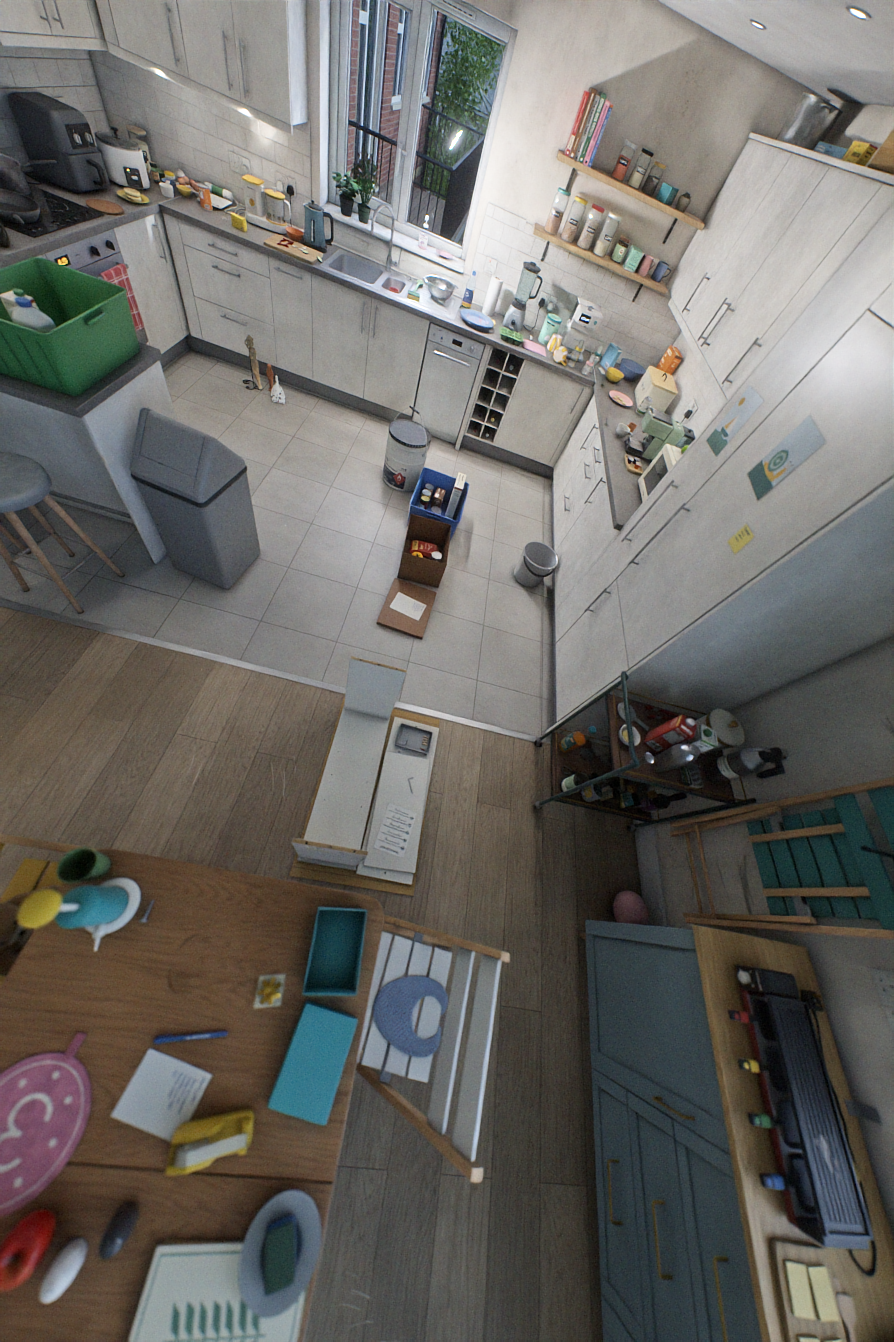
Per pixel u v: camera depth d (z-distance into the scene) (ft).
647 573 5.924
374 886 5.757
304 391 11.683
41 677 6.001
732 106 7.756
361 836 5.998
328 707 6.964
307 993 2.960
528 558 10.078
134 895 3.159
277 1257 2.403
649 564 5.936
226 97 7.939
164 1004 2.925
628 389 10.540
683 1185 3.609
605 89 7.809
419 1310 4.004
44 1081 2.599
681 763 4.851
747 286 6.798
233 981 3.086
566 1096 5.152
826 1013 4.007
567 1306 4.271
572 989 5.779
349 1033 3.051
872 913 3.753
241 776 6.042
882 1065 3.591
